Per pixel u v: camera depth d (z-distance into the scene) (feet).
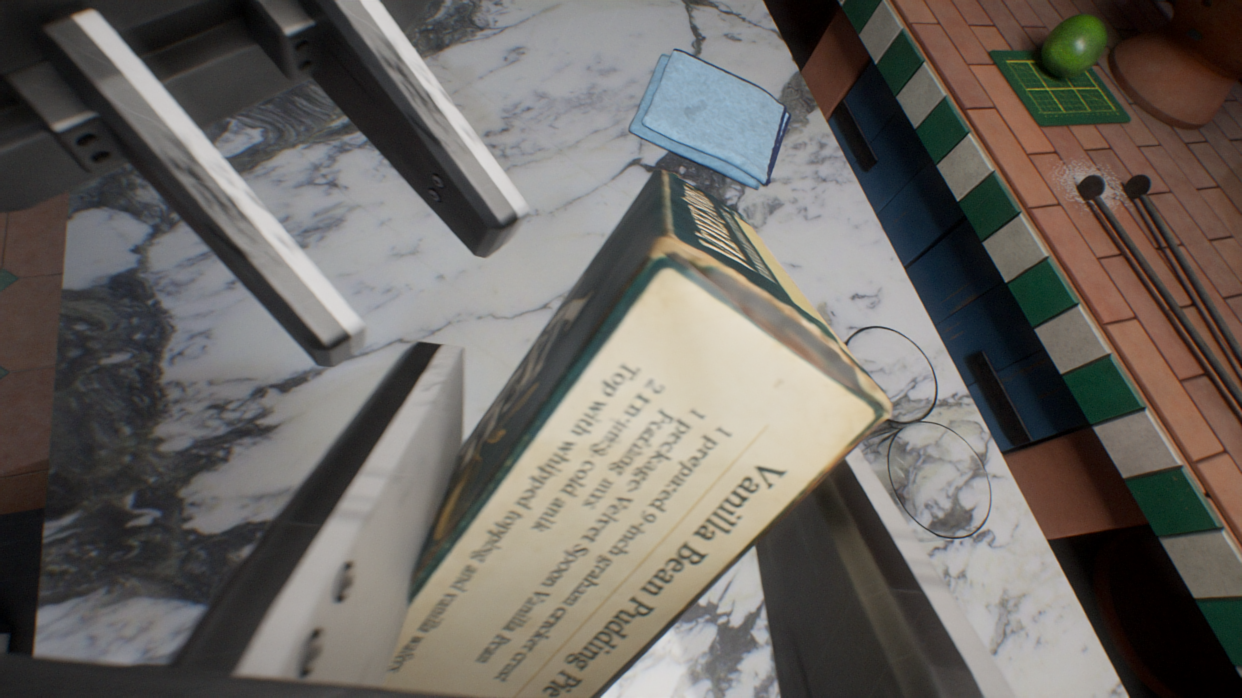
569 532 0.239
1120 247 2.201
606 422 0.219
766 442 0.220
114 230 1.492
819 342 0.211
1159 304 2.110
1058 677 1.595
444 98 0.367
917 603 0.188
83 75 0.284
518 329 1.647
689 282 0.198
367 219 1.680
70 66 0.284
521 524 0.238
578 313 0.269
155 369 1.378
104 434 1.297
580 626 0.260
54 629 1.137
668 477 0.228
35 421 3.378
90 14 0.289
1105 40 2.424
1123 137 2.537
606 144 2.026
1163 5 3.230
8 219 3.822
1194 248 2.310
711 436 0.220
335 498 0.190
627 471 0.227
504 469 0.229
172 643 1.172
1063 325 2.104
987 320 2.485
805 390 0.212
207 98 0.404
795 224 2.082
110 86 0.287
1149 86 2.640
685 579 0.245
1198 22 2.417
